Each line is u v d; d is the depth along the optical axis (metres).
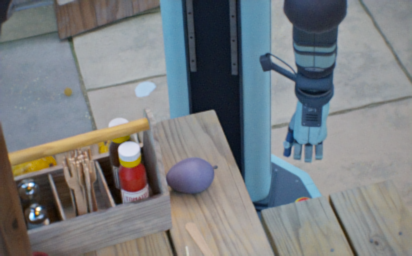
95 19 3.219
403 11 3.272
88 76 3.112
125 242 1.693
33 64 3.162
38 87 3.088
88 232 1.650
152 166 1.691
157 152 1.625
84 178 1.617
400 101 2.982
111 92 3.058
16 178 1.692
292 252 2.048
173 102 2.218
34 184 1.664
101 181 1.708
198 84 2.163
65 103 3.033
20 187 1.661
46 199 1.741
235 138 2.254
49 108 3.021
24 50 3.211
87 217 1.628
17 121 2.988
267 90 2.174
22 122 2.984
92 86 3.080
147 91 3.054
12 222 0.931
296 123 1.802
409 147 2.852
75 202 1.668
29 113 3.009
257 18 2.024
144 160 1.756
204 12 2.030
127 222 1.665
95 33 3.254
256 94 2.159
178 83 2.171
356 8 3.291
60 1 3.089
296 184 2.441
